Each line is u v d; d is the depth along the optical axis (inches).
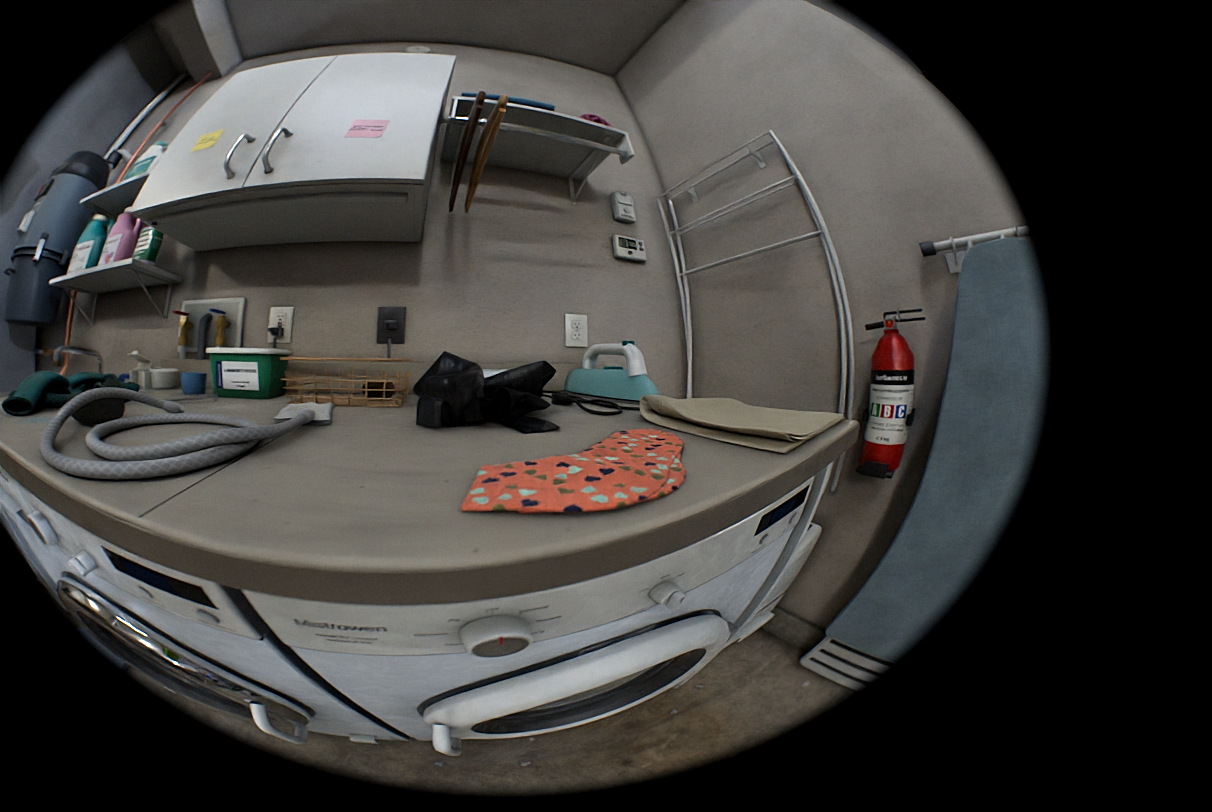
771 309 25.47
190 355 22.93
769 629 12.05
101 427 4.43
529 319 32.70
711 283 33.76
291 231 23.60
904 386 9.49
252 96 13.23
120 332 19.30
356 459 8.26
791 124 14.84
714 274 33.08
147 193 11.25
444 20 23.65
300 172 15.52
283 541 3.35
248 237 22.90
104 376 8.72
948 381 5.47
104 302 18.00
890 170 7.35
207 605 3.05
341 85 15.78
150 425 7.41
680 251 36.51
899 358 9.97
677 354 37.91
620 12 18.51
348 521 4.51
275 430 8.43
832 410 18.05
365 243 28.56
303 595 2.86
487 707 3.58
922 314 9.09
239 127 13.47
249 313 25.18
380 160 17.04
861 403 15.09
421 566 3.50
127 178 12.79
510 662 5.39
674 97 29.17
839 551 11.65
